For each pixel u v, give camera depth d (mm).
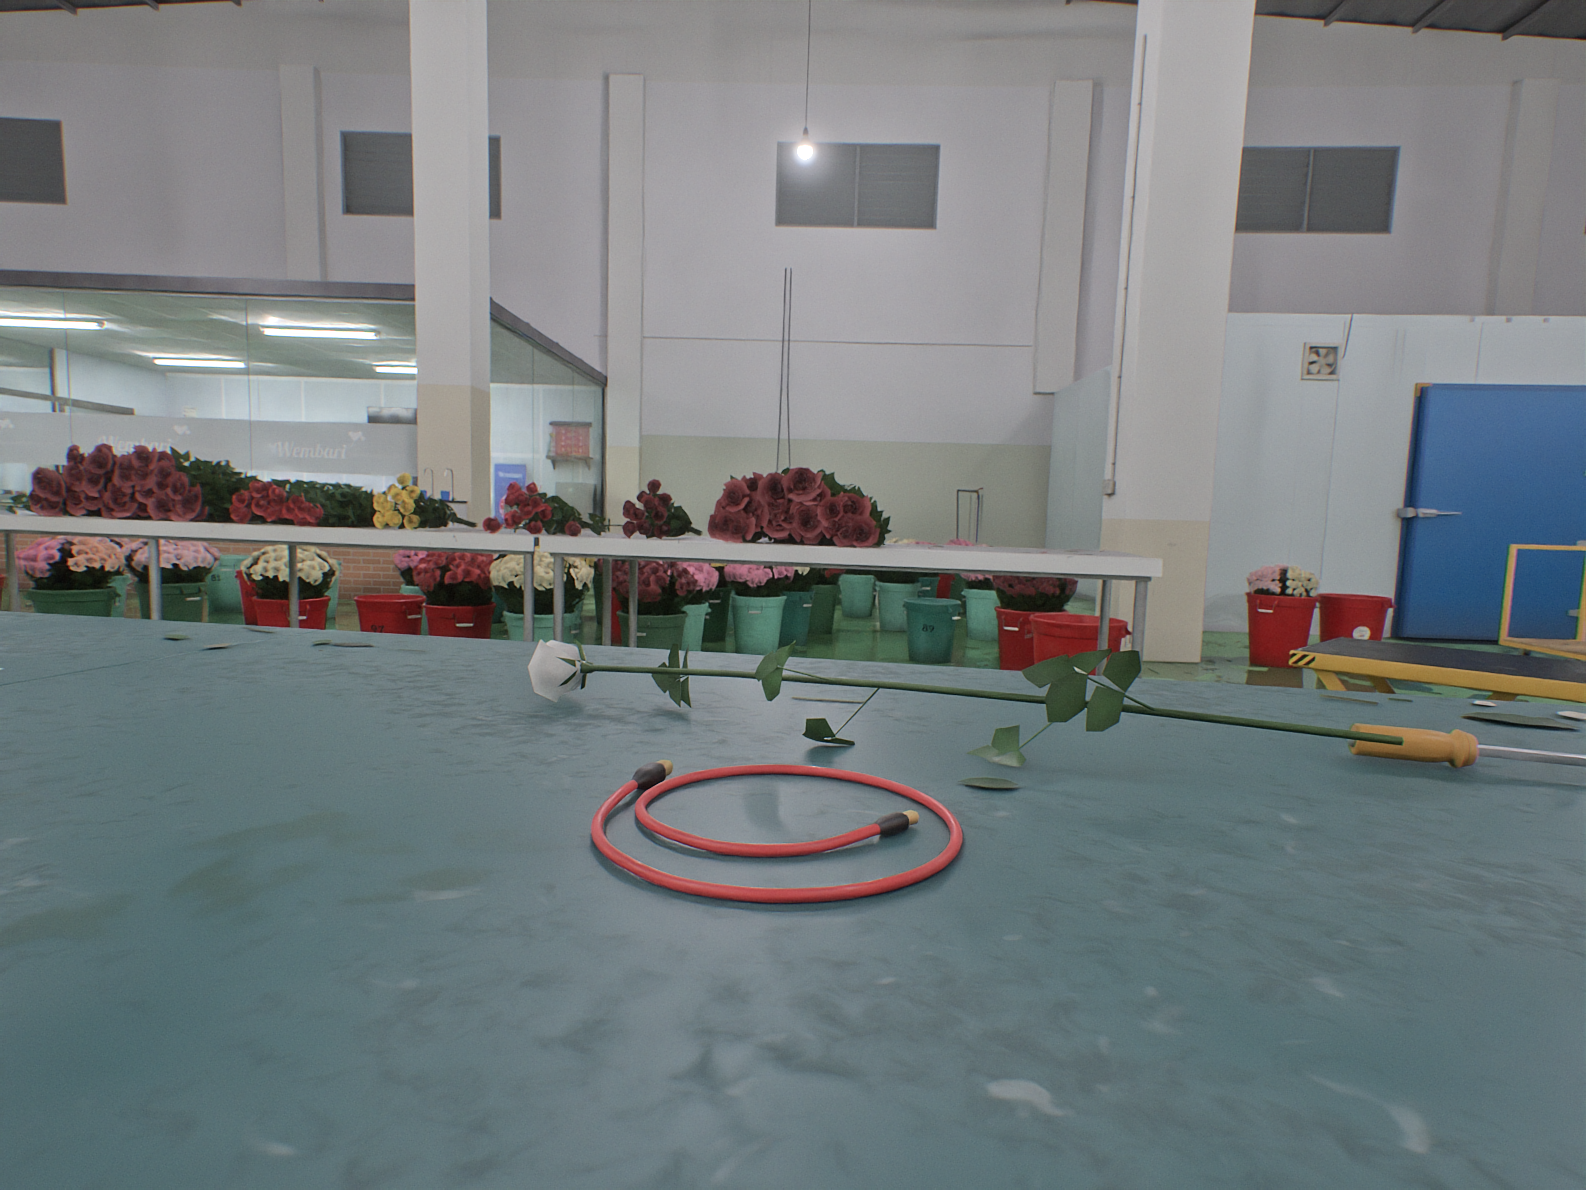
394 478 14091
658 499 2768
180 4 13552
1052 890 395
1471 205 13212
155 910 354
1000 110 13296
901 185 13511
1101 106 13246
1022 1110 248
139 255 13914
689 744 622
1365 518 8127
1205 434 6139
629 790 496
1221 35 5903
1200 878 415
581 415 13903
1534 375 7968
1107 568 2415
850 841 435
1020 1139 237
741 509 2669
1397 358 7991
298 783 514
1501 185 13137
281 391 14023
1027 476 13775
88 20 13618
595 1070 260
